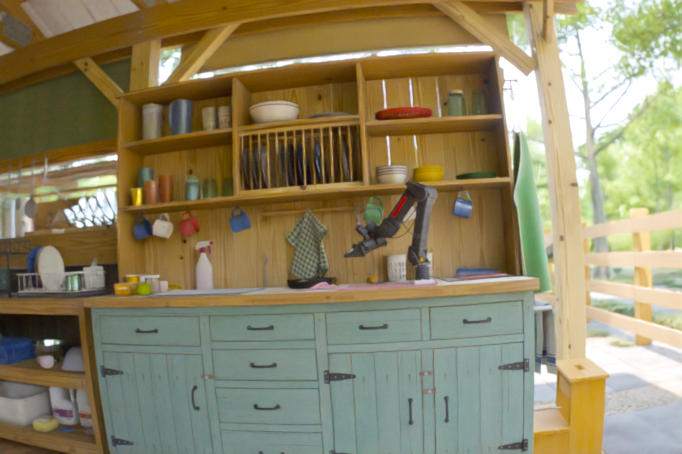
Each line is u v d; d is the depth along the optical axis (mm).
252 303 2111
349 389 2084
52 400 2617
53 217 5763
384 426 2062
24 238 2947
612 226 5148
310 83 2702
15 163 2986
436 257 2635
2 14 3062
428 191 2182
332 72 2555
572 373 2141
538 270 2319
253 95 2777
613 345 4654
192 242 2782
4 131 3268
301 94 2746
